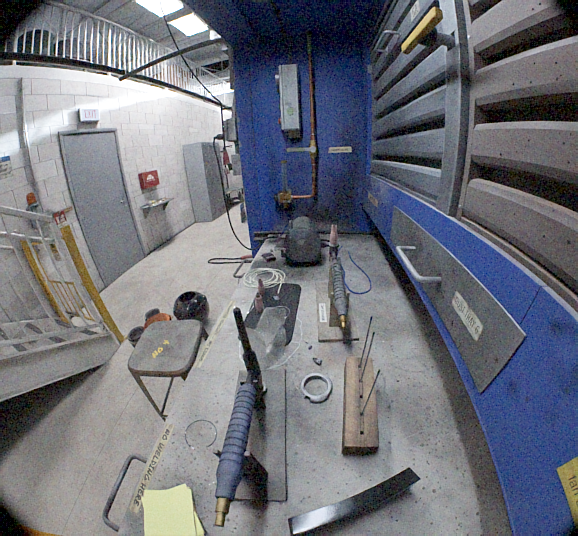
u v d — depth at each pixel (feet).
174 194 12.696
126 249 9.087
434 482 0.639
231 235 12.417
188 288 7.646
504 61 0.330
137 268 9.359
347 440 0.803
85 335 4.507
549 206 0.359
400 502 0.598
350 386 1.054
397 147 1.556
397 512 0.561
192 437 0.906
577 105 0.201
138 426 3.163
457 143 0.703
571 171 0.251
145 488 0.613
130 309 6.531
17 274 3.652
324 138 2.716
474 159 0.667
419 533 0.451
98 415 3.130
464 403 0.963
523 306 0.422
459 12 0.370
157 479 0.671
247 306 1.902
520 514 0.186
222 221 15.249
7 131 2.273
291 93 2.195
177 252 10.731
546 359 0.314
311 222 2.652
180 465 0.761
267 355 1.428
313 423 1.005
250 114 2.595
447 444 0.787
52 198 4.778
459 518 0.451
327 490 0.697
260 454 0.835
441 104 0.796
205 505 0.609
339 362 1.354
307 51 2.066
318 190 3.116
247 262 9.197
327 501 0.652
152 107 8.964
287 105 2.282
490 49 0.371
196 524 0.503
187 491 0.620
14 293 3.525
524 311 0.416
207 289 7.554
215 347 1.488
